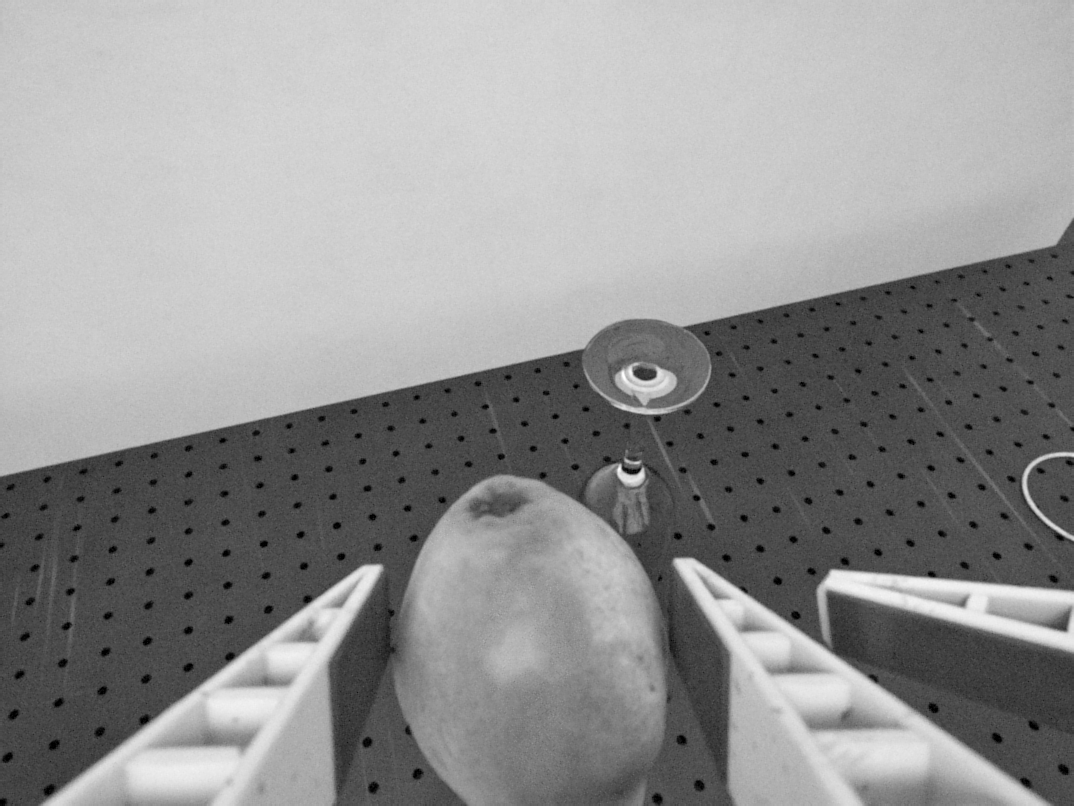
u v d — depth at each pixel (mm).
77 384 665
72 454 725
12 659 483
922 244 844
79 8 457
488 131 593
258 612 501
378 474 570
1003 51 675
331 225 617
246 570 521
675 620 155
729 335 658
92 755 446
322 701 112
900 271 869
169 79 501
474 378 629
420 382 785
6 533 540
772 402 610
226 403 731
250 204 583
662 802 427
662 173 671
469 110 576
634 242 723
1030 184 819
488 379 628
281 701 101
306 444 588
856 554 524
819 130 684
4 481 569
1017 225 866
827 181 733
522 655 135
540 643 135
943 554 524
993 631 133
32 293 588
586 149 631
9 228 545
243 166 559
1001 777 81
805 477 565
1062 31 677
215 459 580
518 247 688
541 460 576
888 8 611
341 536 537
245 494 559
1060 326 661
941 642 140
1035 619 137
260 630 493
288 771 96
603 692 137
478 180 624
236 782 82
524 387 623
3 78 474
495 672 134
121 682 473
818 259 814
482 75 558
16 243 555
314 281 653
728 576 515
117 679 474
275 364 711
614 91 598
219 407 732
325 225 615
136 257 590
